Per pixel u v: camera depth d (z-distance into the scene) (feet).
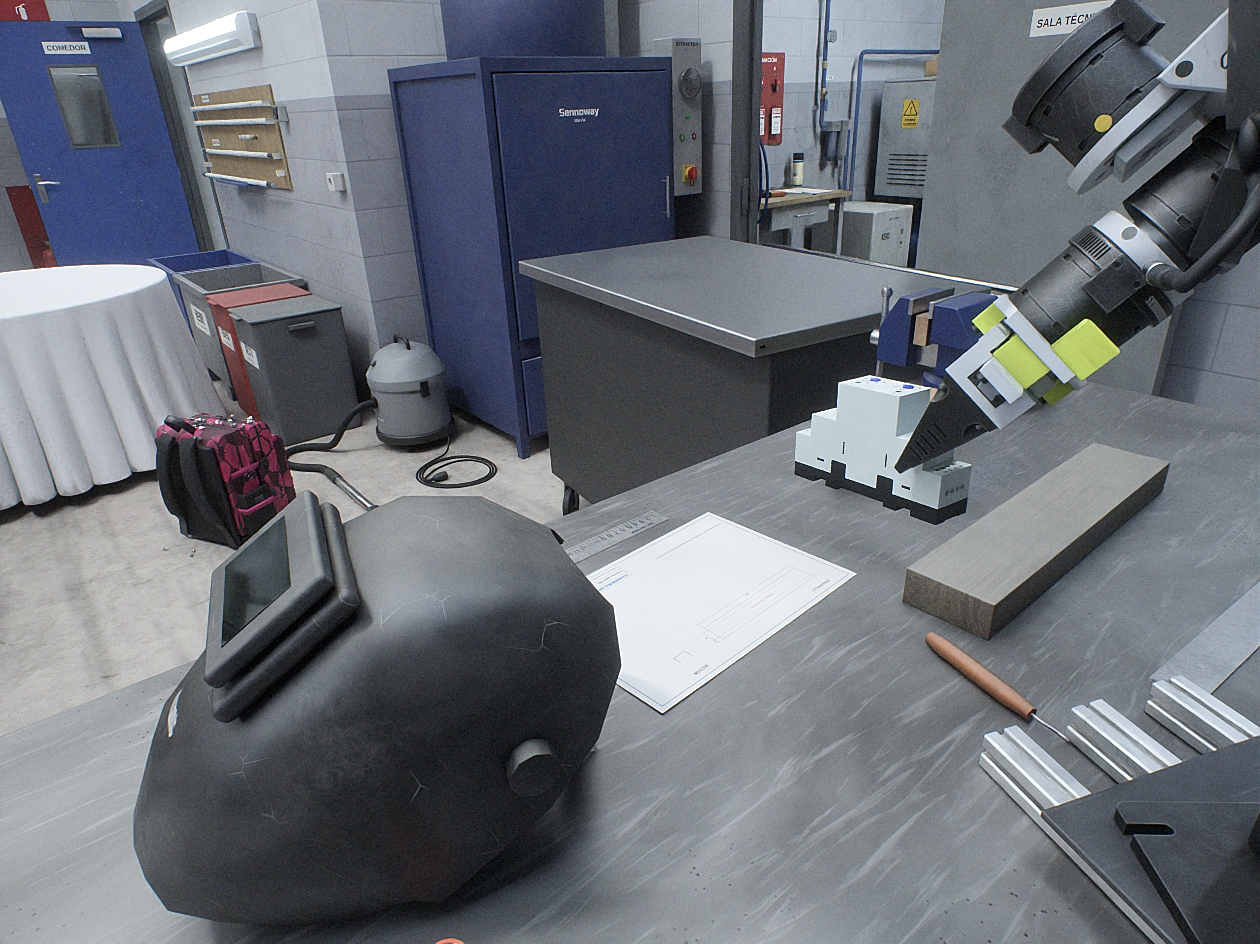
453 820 1.532
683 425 6.765
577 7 9.935
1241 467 3.415
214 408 12.544
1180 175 1.227
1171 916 1.468
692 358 6.389
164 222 19.505
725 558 2.894
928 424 1.381
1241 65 1.082
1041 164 7.927
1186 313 7.690
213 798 1.436
